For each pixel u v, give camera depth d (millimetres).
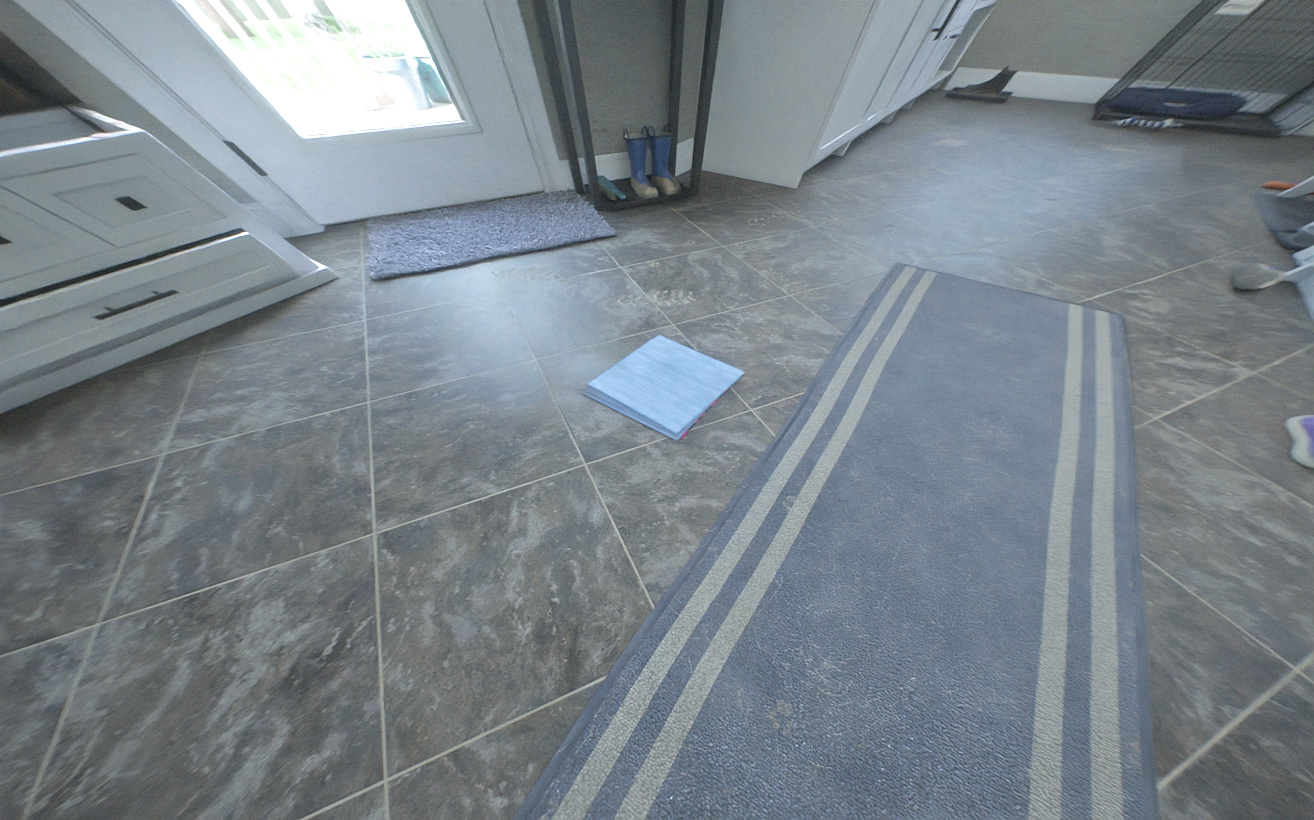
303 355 840
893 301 951
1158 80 2098
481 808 385
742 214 1299
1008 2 2127
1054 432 683
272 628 492
